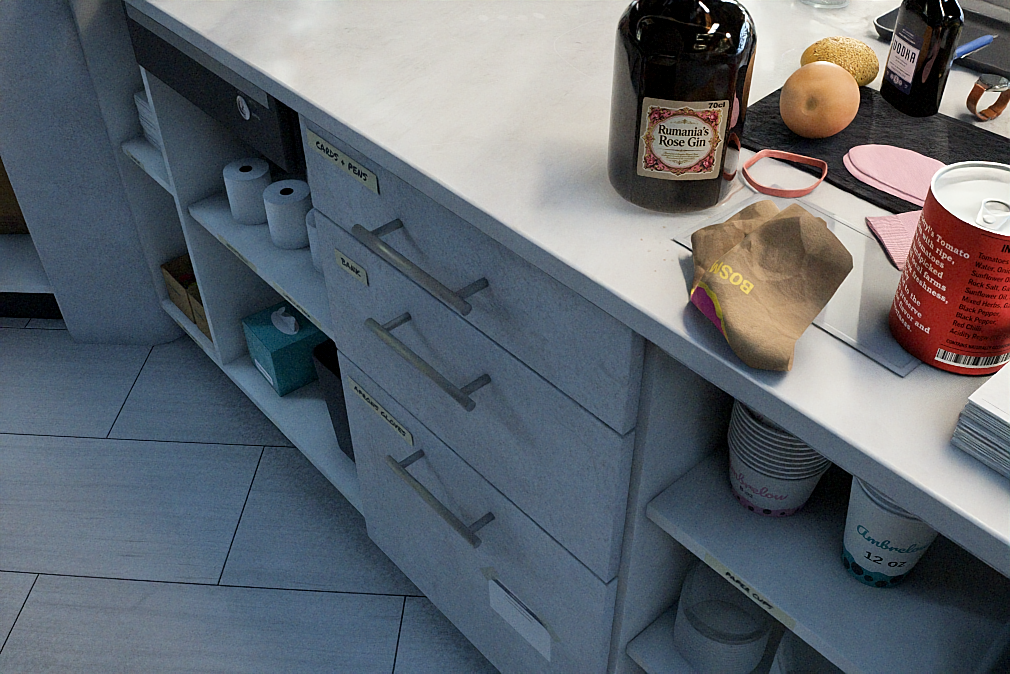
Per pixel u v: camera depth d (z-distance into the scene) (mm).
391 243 959
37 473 1690
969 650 750
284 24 1064
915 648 753
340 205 1010
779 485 818
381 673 1393
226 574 1526
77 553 1557
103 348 1950
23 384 1868
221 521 1609
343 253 1059
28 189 1715
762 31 1041
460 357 955
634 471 840
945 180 598
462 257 865
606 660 1044
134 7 1176
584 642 1033
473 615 1259
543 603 1069
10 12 1491
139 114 1628
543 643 1116
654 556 954
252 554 1557
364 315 1091
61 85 1573
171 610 1475
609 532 884
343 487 1512
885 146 830
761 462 809
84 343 1961
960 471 555
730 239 677
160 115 1406
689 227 750
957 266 574
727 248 676
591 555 931
